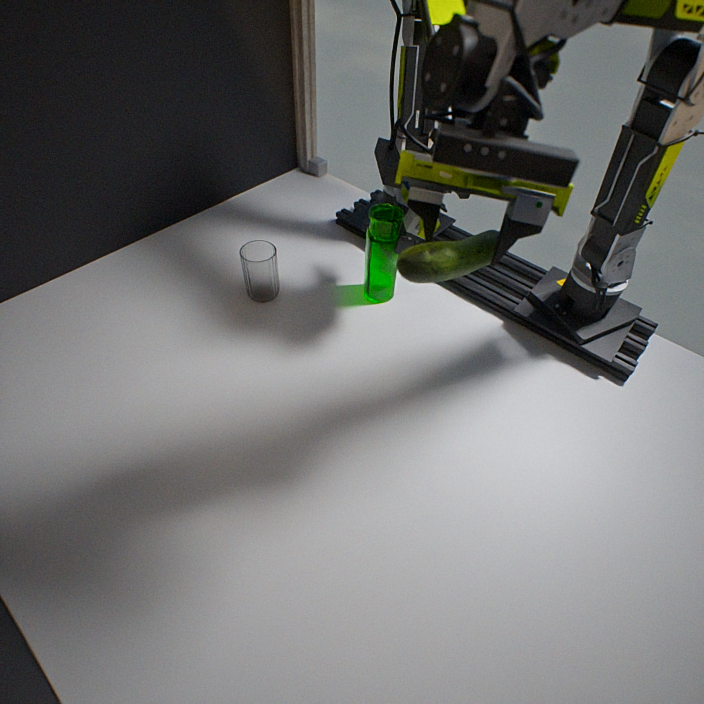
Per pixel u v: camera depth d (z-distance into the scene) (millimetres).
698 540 571
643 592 524
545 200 449
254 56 919
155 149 858
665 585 531
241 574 511
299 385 700
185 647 460
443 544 548
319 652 465
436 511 576
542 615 501
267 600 495
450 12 615
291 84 1029
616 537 567
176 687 438
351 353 752
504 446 648
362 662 461
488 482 608
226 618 480
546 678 462
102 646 456
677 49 481
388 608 497
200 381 693
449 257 466
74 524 536
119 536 530
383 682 451
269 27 912
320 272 894
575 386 734
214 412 657
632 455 651
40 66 657
